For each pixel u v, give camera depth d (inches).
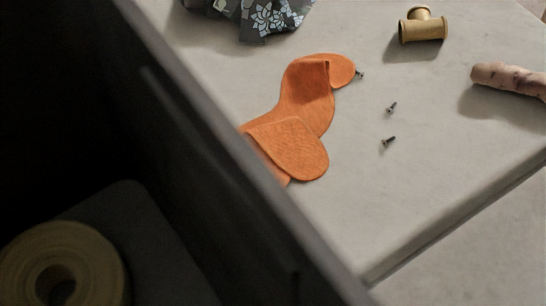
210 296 17.26
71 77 15.56
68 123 16.55
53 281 17.49
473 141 35.40
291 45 39.69
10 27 13.74
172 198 15.36
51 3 13.78
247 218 9.38
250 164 8.50
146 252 18.09
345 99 37.33
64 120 16.40
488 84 36.40
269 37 40.12
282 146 35.29
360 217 33.34
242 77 38.57
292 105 37.14
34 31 14.15
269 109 37.24
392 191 34.04
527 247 19.44
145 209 18.80
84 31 14.14
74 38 14.59
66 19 14.14
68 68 15.32
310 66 37.16
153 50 9.66
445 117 36.32
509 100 36.71
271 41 39.94
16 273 16.77
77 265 16.74
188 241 16.66
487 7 40.50
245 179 8.78
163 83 10.17
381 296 18.88
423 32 38.31
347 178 34.59
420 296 18.82
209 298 17.26
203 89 9.20
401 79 37.88
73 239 17.18
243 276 12.45
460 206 33.73
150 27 9.88
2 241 18.12
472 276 19.05
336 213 33.53
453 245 19.59
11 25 13.72
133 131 15.43
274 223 8.62
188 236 16.21
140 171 18.01
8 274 16.75
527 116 36.08
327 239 7.89
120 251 18.14
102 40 12.95
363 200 33.85
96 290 16.39
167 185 15.03
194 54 39.71
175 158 12.47
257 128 35.85
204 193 11.56
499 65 35.88
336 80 37.94
